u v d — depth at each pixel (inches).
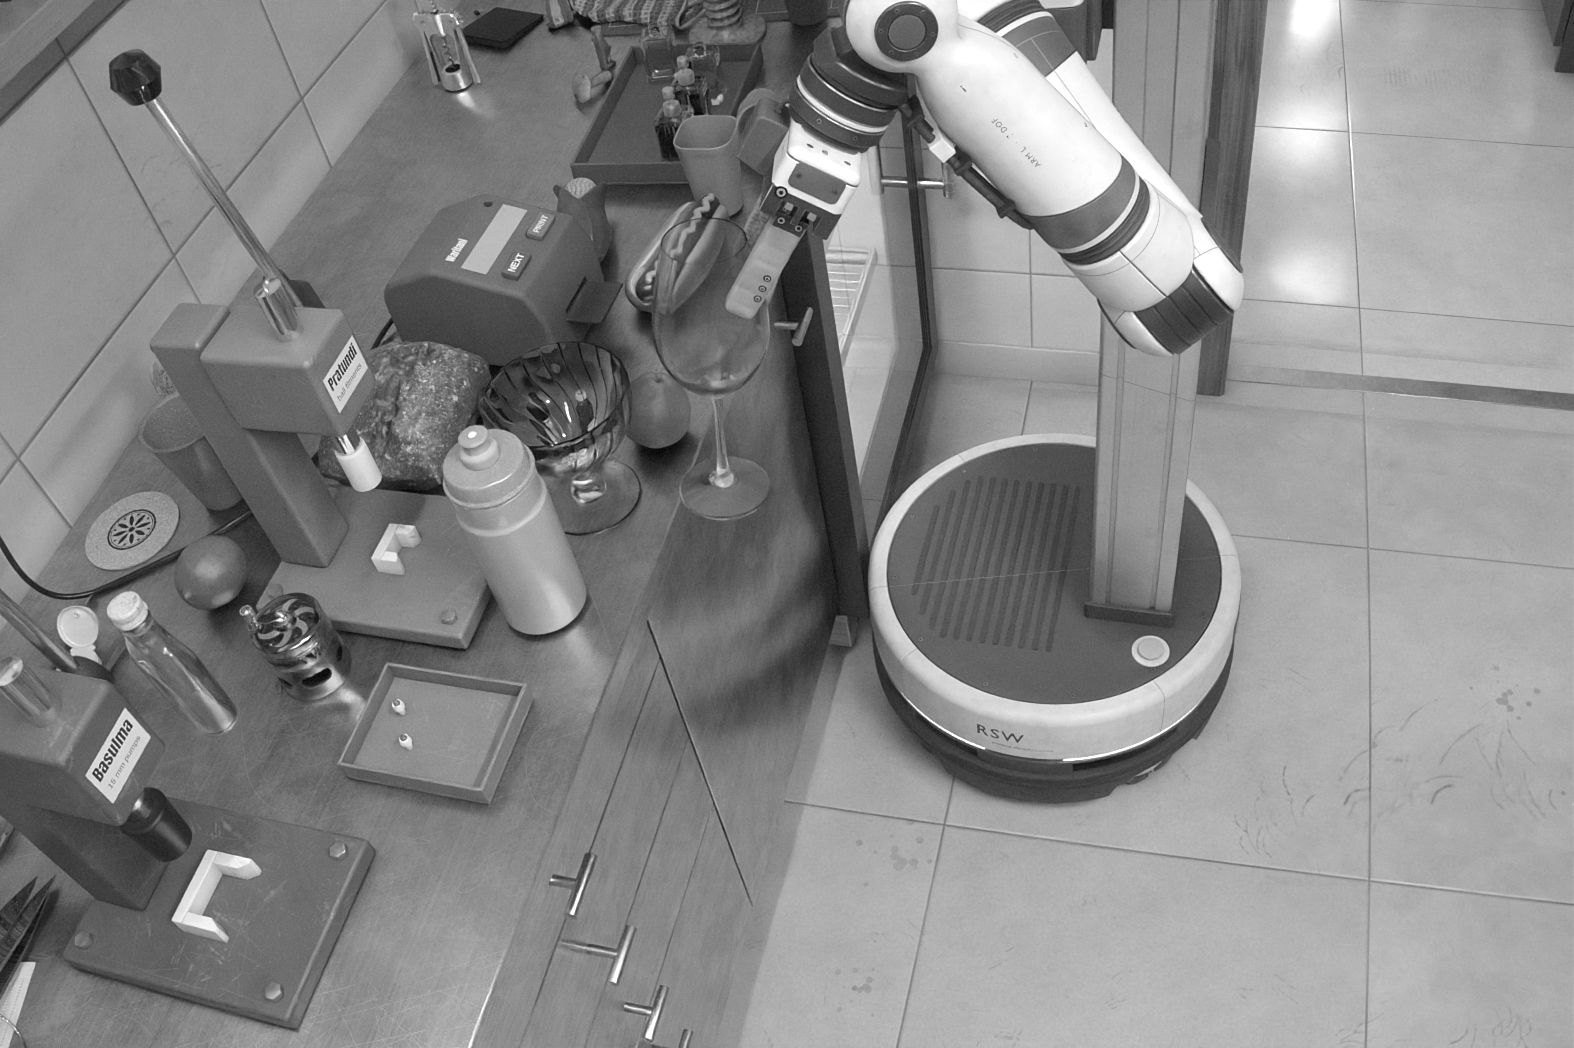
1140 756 73.81
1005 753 72.96
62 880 41.37
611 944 50.51
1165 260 35.97
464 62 68.83
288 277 60.73
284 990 37.22
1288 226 108.06
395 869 40.29
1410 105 116.94
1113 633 72.73
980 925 73.76
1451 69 119.91
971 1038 69.70
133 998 38.40
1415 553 85.71
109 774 32.02
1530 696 77.82
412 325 53.64
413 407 49.15
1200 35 47.46
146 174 54.05
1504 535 85.62
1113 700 70.00
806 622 74.46
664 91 59.20
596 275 55.04
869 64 31.85
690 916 59.58
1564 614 81.10
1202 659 70.94
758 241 34.12
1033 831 77.01
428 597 46.09
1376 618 82.97
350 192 64.58
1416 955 68.95
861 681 85.24
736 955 67.45
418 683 44.56
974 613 74.74
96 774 31.57
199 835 40.96
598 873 48.64
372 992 37.74
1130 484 65.26
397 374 50.14
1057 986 70.89
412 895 39.64
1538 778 74.35
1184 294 37.14
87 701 31.51
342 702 44.64
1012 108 32.33
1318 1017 67.68
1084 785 74.05
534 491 41.49
